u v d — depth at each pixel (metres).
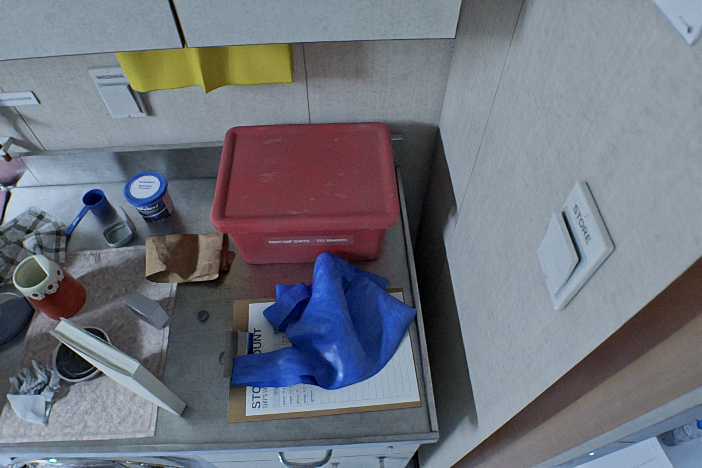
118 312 0.885
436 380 1.166
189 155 1.021
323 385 0.800
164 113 0.951
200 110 0.950
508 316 0.643
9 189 1.068
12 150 1.005
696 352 0.278
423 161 1.113
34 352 0.837
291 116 0.978
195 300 0.905
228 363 0.811
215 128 0.993
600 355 0.385
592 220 0.398
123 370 0.612
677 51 0.296
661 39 0.311
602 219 0.400
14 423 0.763
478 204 0.761
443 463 1.112
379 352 0.837
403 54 0.867
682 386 0.300
